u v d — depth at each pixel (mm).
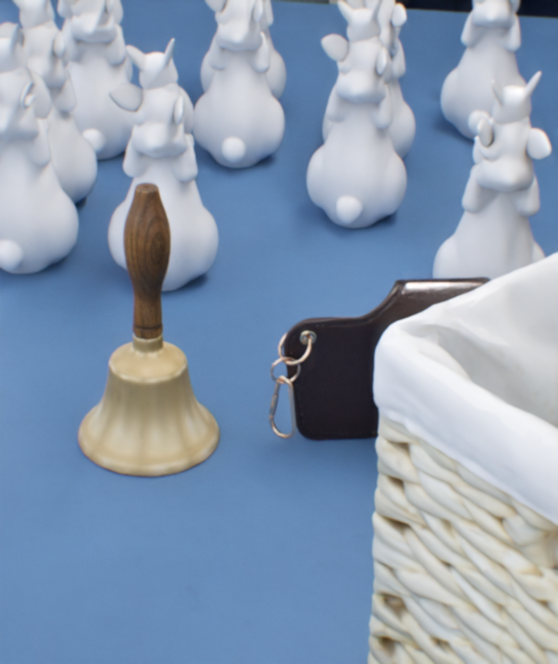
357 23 1007
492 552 527
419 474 546
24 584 714
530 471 481
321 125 1266
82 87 1149
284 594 716
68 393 869
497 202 925
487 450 497
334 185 1063
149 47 1431
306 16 1539
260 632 691
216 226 985
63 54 1003
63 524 757
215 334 938
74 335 930
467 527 534
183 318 955
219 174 1164
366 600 714
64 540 746
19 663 666
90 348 916
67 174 1064
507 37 1209
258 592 716
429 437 525
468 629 558
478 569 544
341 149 1057
